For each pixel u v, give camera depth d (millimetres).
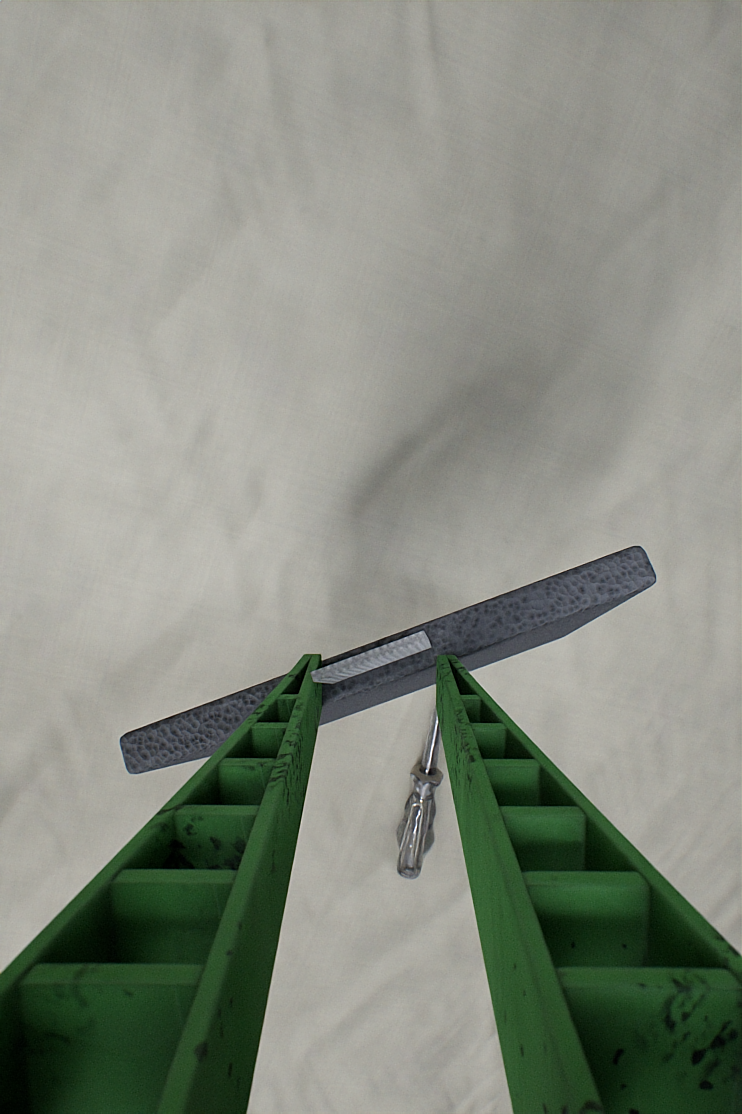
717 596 408
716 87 313
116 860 79
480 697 135
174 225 296
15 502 325
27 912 405
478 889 95
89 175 285
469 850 105
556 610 162
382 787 416
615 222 326
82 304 301
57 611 346
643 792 451
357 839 426
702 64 308
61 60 271
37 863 395
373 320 323
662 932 73
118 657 360
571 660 406
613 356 348
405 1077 509
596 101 307
